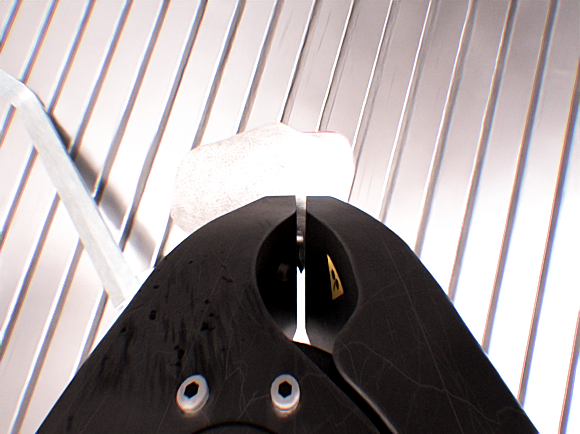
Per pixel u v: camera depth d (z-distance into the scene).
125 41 0.259
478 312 0.226
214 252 0.058
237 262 0.055
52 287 0.236
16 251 0.240
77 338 0.231
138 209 0.242
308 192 0.118
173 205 0.137
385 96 0.248
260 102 0.250
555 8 0.255
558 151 0.239
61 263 0.238
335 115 0.247
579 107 0.244
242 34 0.257
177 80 0.261
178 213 0.140
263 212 0.083
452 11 0.255
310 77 0.251
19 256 0.239
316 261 0.085
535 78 0.256
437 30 0.253
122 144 0.248
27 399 0.233
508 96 0.245
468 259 0.231
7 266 0.239
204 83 0.253
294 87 0.263
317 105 0.248
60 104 0.254
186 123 0.249
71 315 0.233
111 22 0.261
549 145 0.240
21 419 0.233
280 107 0.249
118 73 0.256
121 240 0.243
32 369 0.230
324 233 0.073
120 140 0.258
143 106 0.252
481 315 0.226
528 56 0.249
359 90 0.249
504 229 0.243
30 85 0.256
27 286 0.244
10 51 0.260
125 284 0.187
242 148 0.122
